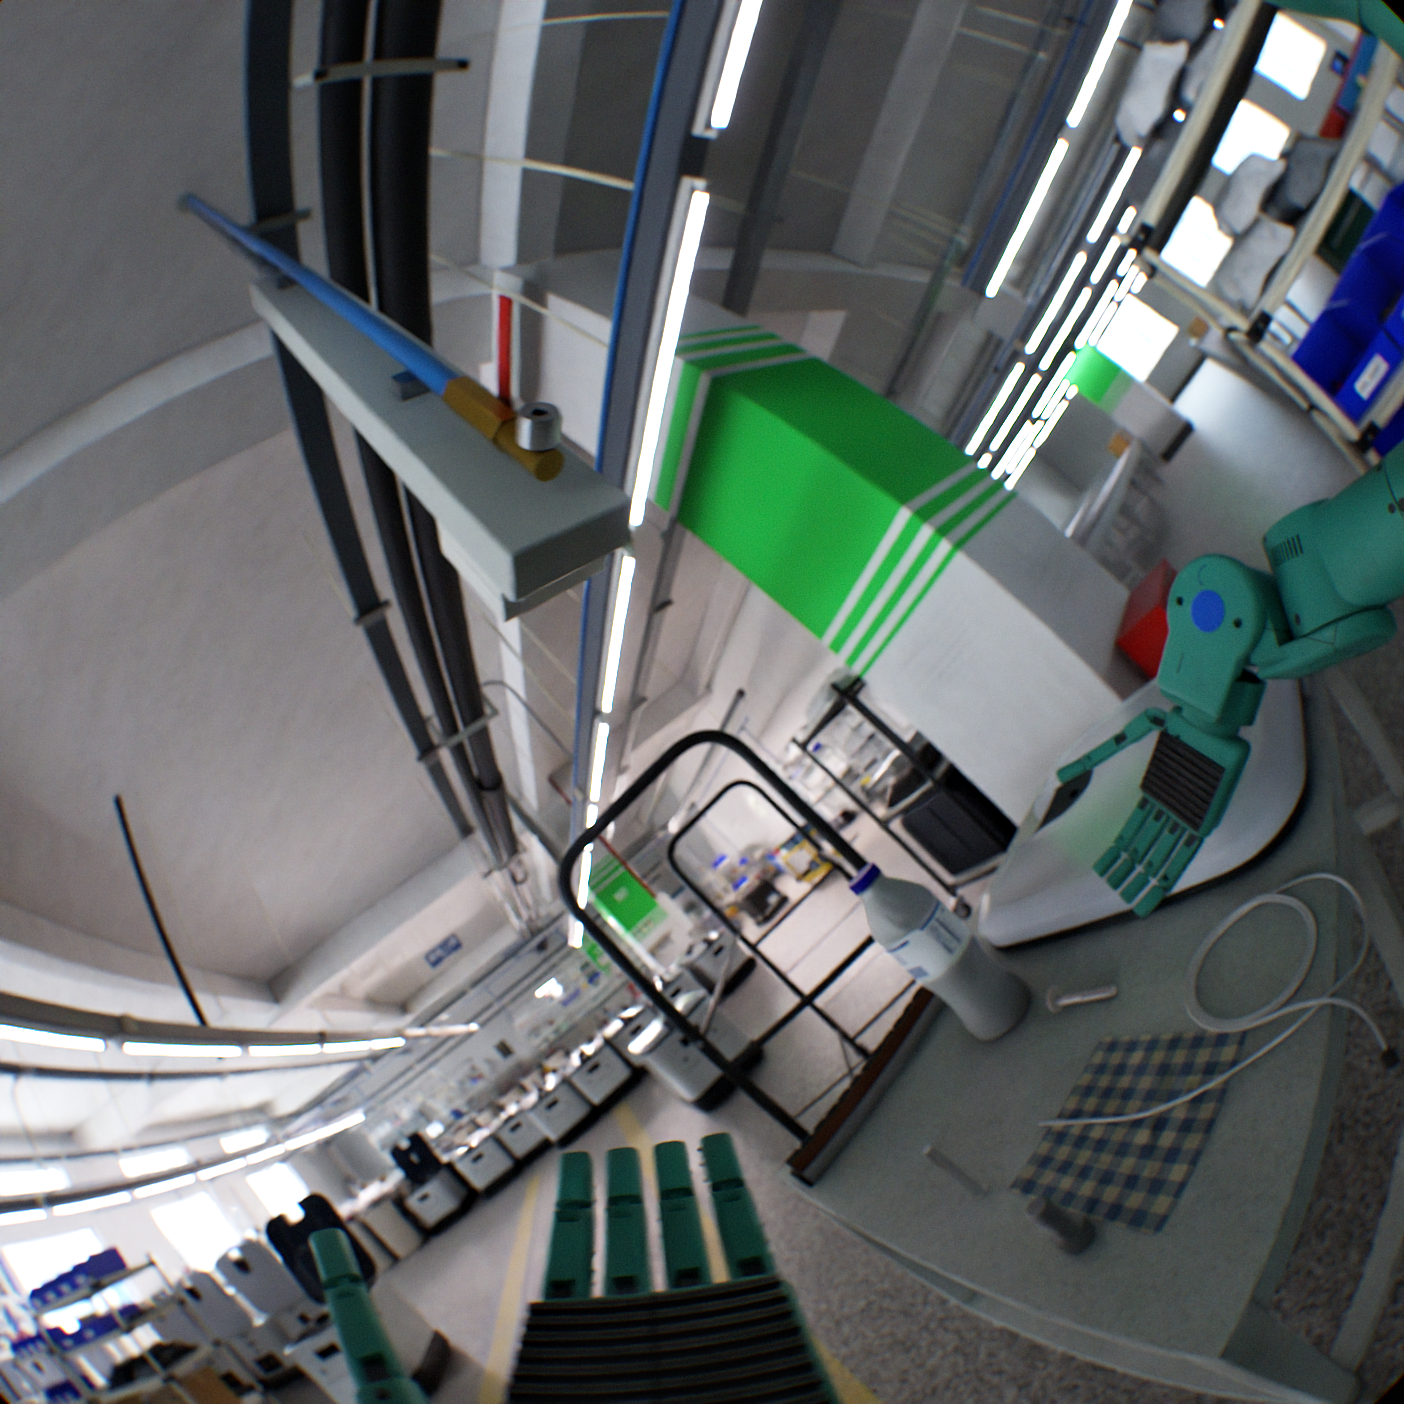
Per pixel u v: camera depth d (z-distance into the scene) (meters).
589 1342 0.078
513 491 0.309
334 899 6.821
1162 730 0.360
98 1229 2.635
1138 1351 0.204
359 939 7.550
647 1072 4.879
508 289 2.291
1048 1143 0.335
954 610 1.677
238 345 1.786
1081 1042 0.417
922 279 5.182
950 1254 0.297
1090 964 0.509
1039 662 1.535
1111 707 1.408
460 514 0.301
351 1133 12.453
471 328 2.471
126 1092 4.688
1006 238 2.389
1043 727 1.632
